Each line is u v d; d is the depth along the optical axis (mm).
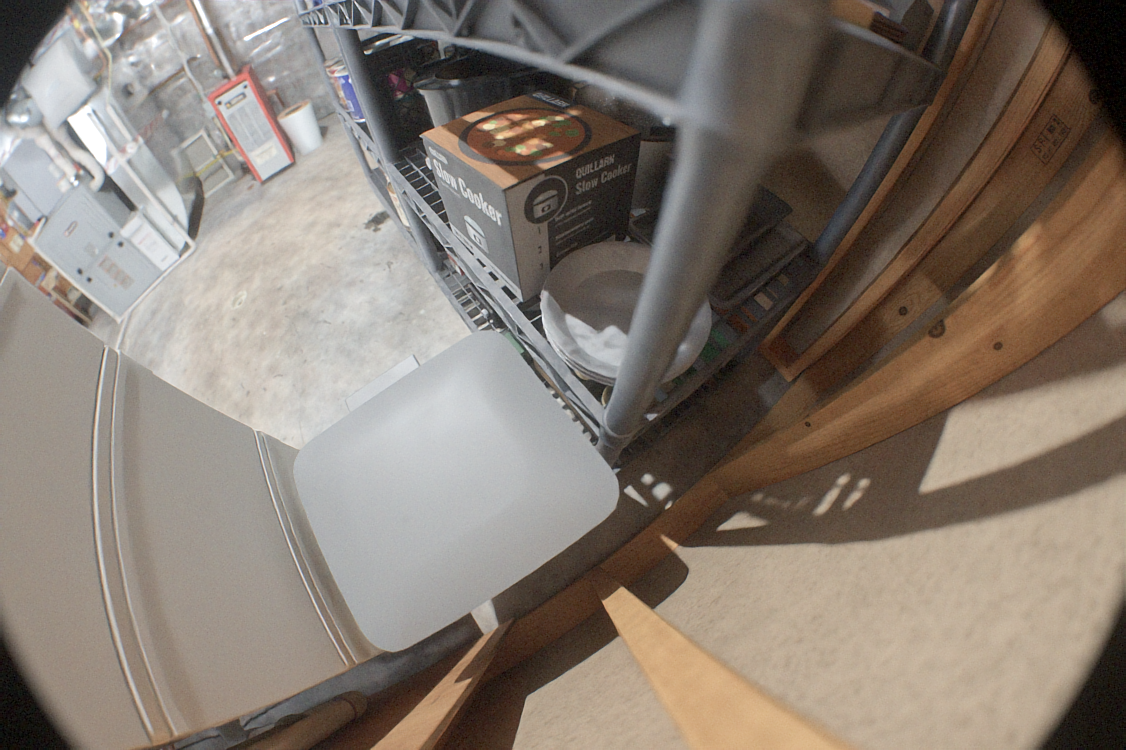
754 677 193
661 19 95
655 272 198
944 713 52
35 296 96
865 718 88
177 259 1496
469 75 619
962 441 194
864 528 250
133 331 1277
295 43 1536
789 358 1015
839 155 565
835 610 192
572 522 364
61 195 627
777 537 408
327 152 1833
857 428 387
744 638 256
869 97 134
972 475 156
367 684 665
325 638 298
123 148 801
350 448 396
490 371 438
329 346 1132
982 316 180
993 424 162
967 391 219
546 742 272
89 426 141
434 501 368
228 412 1027
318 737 267
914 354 268
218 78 1331
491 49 169
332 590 378
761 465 642
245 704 144
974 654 62
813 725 61
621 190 486
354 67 519
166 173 1116
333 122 2093
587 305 508
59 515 83
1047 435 94
